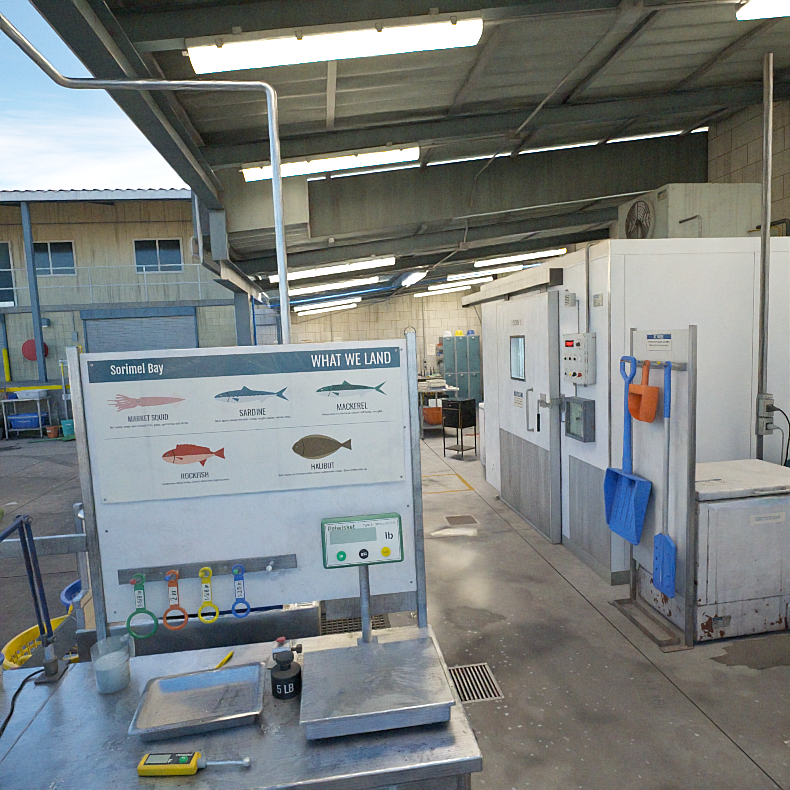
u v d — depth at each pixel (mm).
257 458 1524
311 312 11585
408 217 5088
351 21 2269
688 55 3667
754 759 2148
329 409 1538
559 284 4156
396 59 3066
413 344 1550
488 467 6406
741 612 2951
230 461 1514
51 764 1149
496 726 2407
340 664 1355
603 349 3623
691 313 3585
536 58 3350
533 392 4662
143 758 1127
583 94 4016
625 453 3252
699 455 3692
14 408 11654
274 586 1569
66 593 2812
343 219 5009
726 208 4084
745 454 3741
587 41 3211
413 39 2302
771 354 3695
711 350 3631
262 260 5267
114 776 1110
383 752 1147
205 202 3943
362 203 5018
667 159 5382
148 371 1462
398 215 5074
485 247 7172
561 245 7317
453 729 1206
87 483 1464
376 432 1563
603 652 2927
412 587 1627
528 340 4707
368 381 1546
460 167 5110
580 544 4118
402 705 1192
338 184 4973
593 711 2473
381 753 1145
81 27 1750
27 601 3836
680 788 2031
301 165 3742
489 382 6177
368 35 2253
